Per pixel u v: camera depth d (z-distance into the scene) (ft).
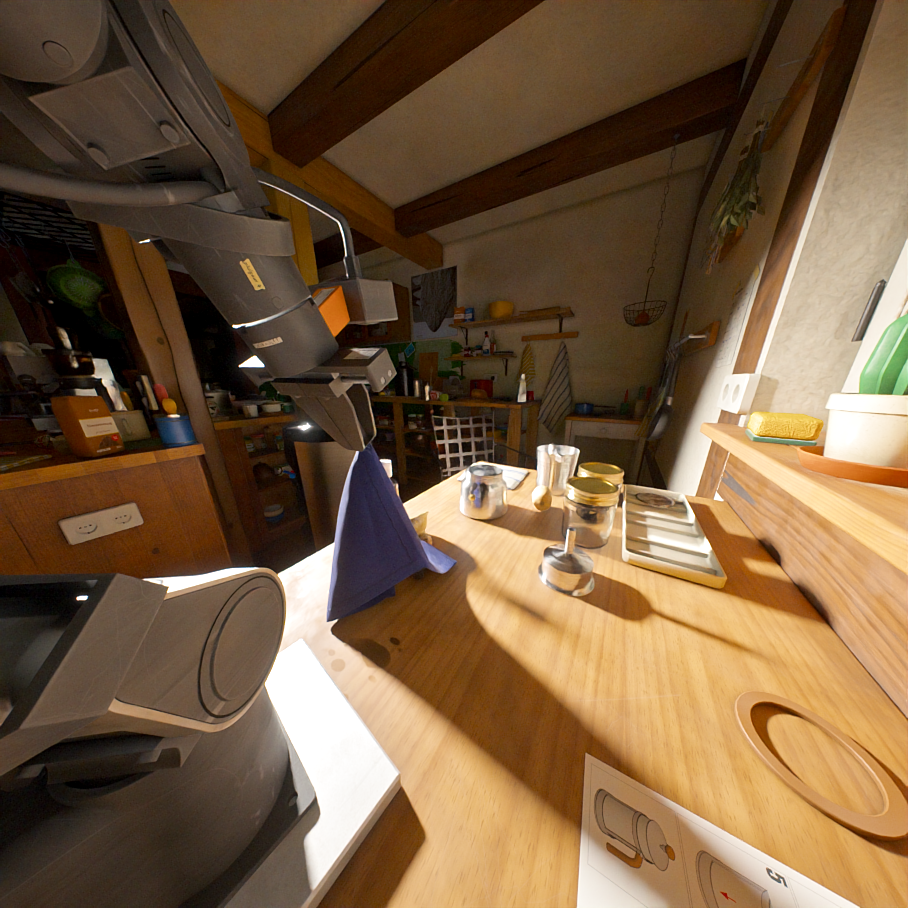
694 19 3.278
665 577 1.153
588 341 7.395
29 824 0.309
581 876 0.459
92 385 3.909
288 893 0.422
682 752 0.612
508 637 0.887
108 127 0.358
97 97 0.335
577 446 8.291
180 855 0.387
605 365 7.345
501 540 1.423
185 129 0.388
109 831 0.331
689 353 3.725
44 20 0.267
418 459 11.207
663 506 1.712
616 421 6.391
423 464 11.134
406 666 0.798
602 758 0.603
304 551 6.051
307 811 0.501
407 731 0.650
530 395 8.196
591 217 6.654
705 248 4.006
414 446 9.261
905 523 0.604
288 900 0.416
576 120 4.549
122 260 3.457
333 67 3.629
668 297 6.336
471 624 0.934
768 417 1.350
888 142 1.314
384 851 0.485
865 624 0.815
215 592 0.344
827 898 0.438
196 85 0.381
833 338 1.555
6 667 0.215
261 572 0.435
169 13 0.371
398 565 0.928
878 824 0.503
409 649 0.848
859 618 0.836
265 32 3.385
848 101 1.353
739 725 0.653
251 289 0.515
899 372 0.791
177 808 0.370
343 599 0.917
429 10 2.907
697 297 4.055
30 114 0.346
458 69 3.796
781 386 1.708
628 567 1.215
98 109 0.344
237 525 5.024
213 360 21.801
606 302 6.959
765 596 1.050
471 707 0.698
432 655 0.830
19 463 2.490
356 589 0.915
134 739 0.323
